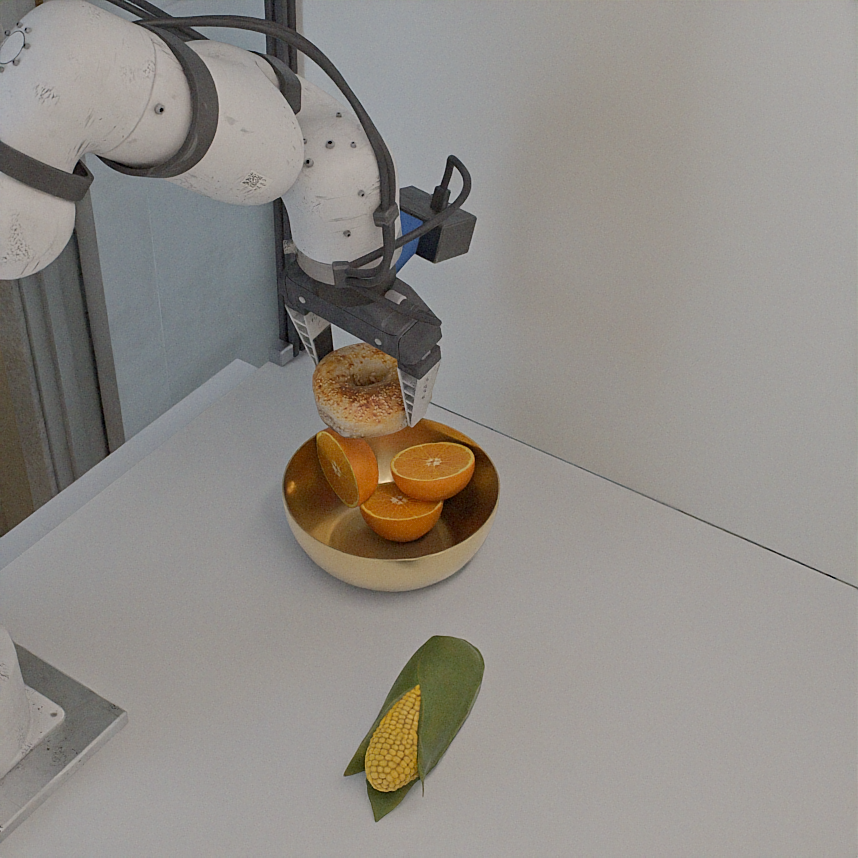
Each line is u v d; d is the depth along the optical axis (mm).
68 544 1155
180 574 1132
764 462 1126
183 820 946
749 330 1066
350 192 889
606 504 1213
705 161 1009
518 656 1072
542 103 1064
